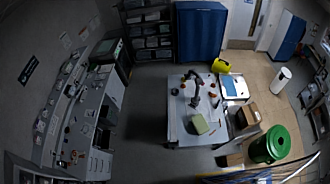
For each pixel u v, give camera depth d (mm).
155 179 1754
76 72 1928
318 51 2173
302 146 1403
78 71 1986
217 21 2190
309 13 1625
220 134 1353
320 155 911
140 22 2494
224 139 1306
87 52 2260
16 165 307
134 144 2185
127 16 2699
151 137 2251
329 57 1534
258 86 2644
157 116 2512
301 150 1359
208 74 1912
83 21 2015
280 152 1080
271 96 2409
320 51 2044
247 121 1202
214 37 2495
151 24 2940
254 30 2906
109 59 2295
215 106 1591
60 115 1461
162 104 2673
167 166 1889
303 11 1715
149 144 2169
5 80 528
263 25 2649
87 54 2263
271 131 1318
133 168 1895
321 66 2107
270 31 2708
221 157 1845
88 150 1308
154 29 2774
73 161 1163
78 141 1384
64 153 1254
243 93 1650
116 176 1794
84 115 1642
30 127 849
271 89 2459
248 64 3129
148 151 2087
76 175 1072
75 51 1696
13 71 653
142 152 2081
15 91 684
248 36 3107
